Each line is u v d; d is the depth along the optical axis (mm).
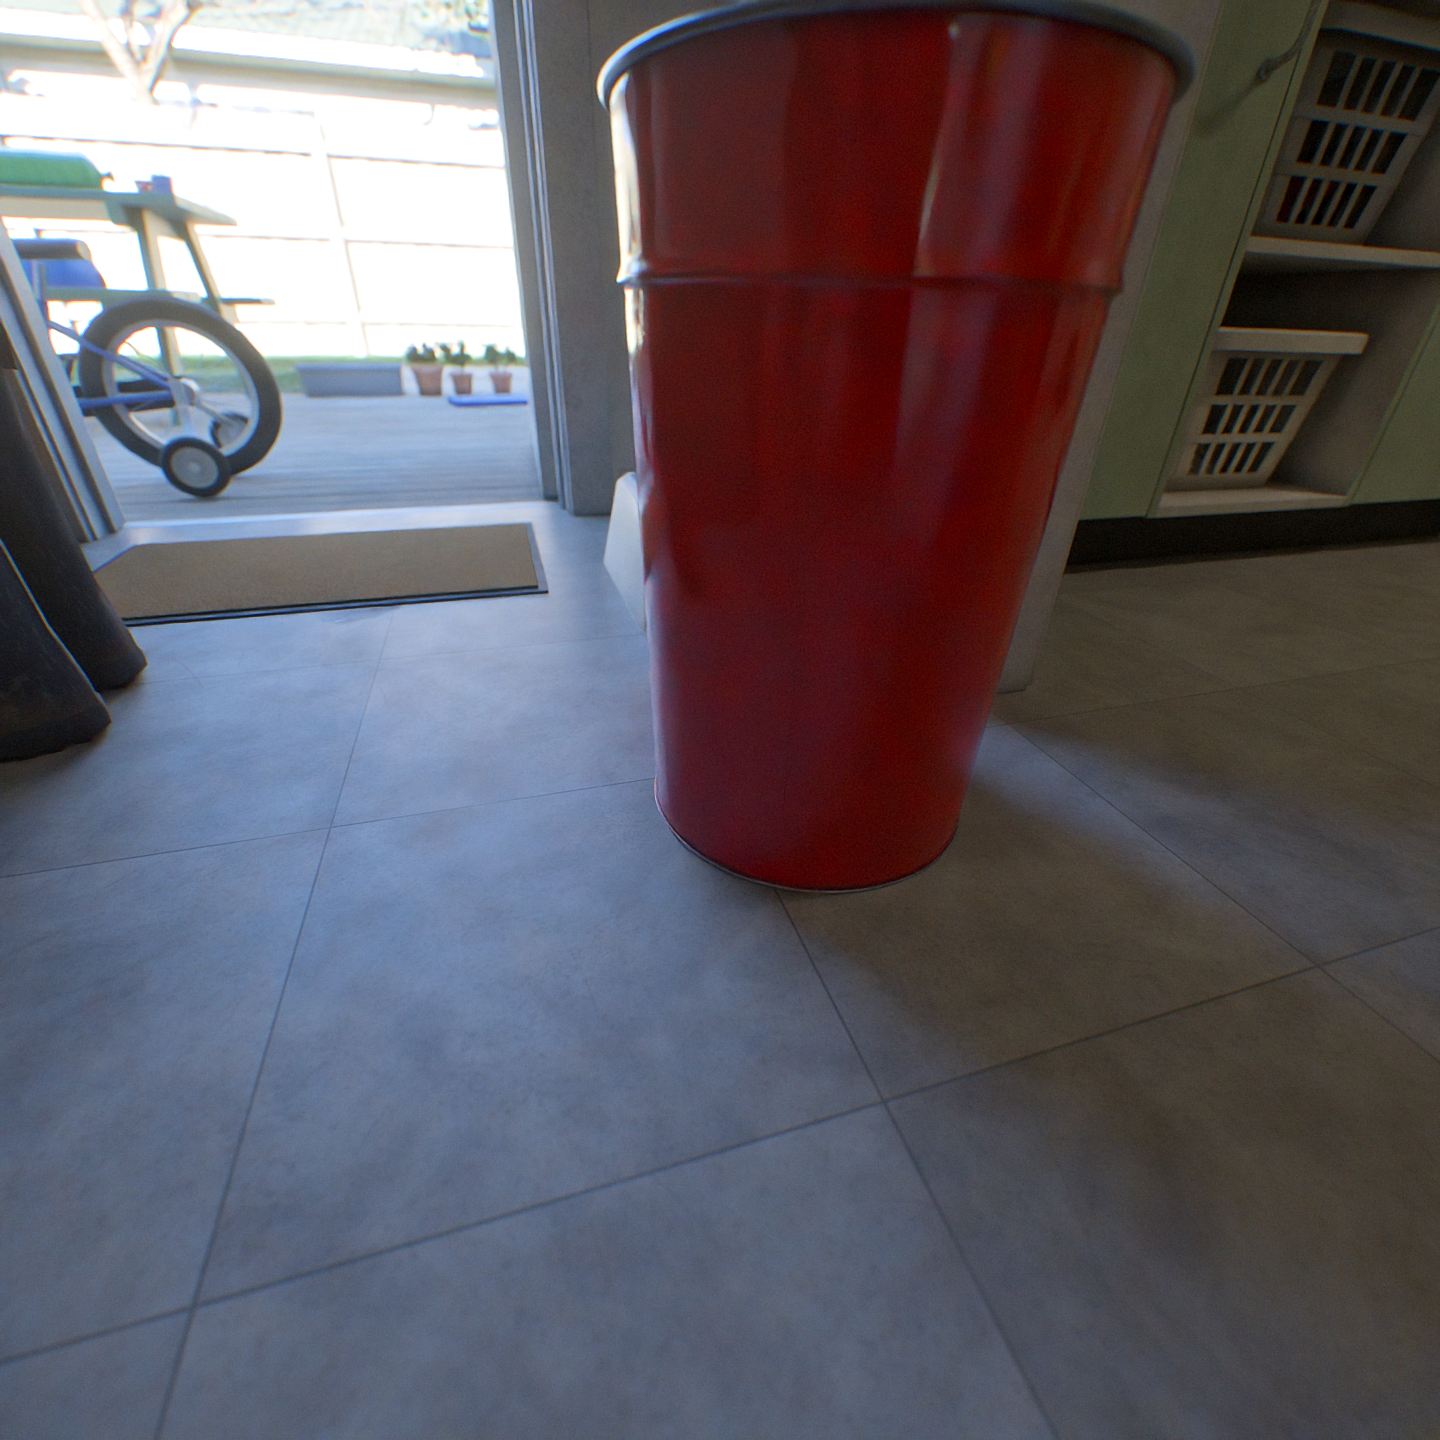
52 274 2107
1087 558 1216
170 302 1501
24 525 652
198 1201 320
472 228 6242
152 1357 271
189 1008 409
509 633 904
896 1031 406
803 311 313
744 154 292
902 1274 301
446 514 1435
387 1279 296
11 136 5153
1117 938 472
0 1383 262
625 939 463
